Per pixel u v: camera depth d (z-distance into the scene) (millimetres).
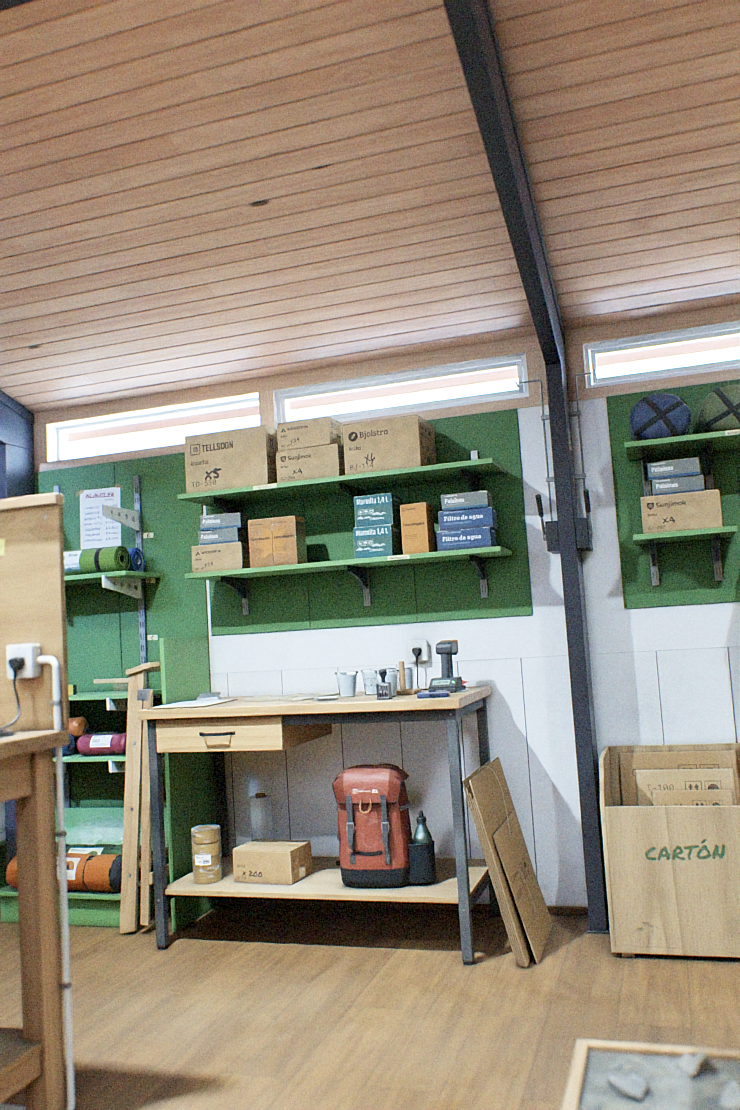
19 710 2188
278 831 3808
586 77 2446
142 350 3777
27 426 4266
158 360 3848
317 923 3509
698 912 2882
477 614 3604
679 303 3393
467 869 3007
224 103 2556
